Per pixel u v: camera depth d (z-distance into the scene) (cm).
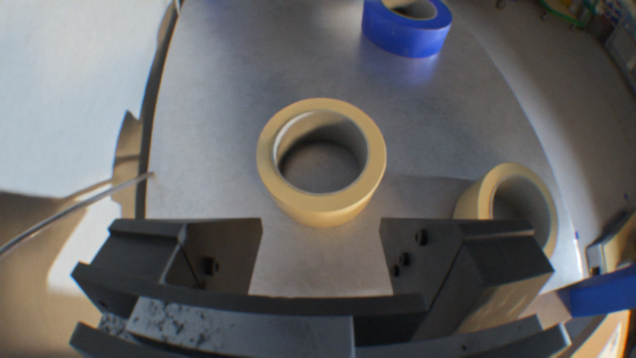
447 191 25.1
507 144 27.1
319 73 31.1
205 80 31.4
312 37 33.9
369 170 20.7
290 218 24.3
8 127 8.9
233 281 9.8
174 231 5.9
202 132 28.3
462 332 5.8
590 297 15.8
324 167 26.3
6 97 8.1
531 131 27.9
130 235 5.9
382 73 31.0
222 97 30.1
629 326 58.3
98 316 16.1
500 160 26.3
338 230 24.0
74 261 15.3
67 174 16.3
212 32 35.5
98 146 21.3
